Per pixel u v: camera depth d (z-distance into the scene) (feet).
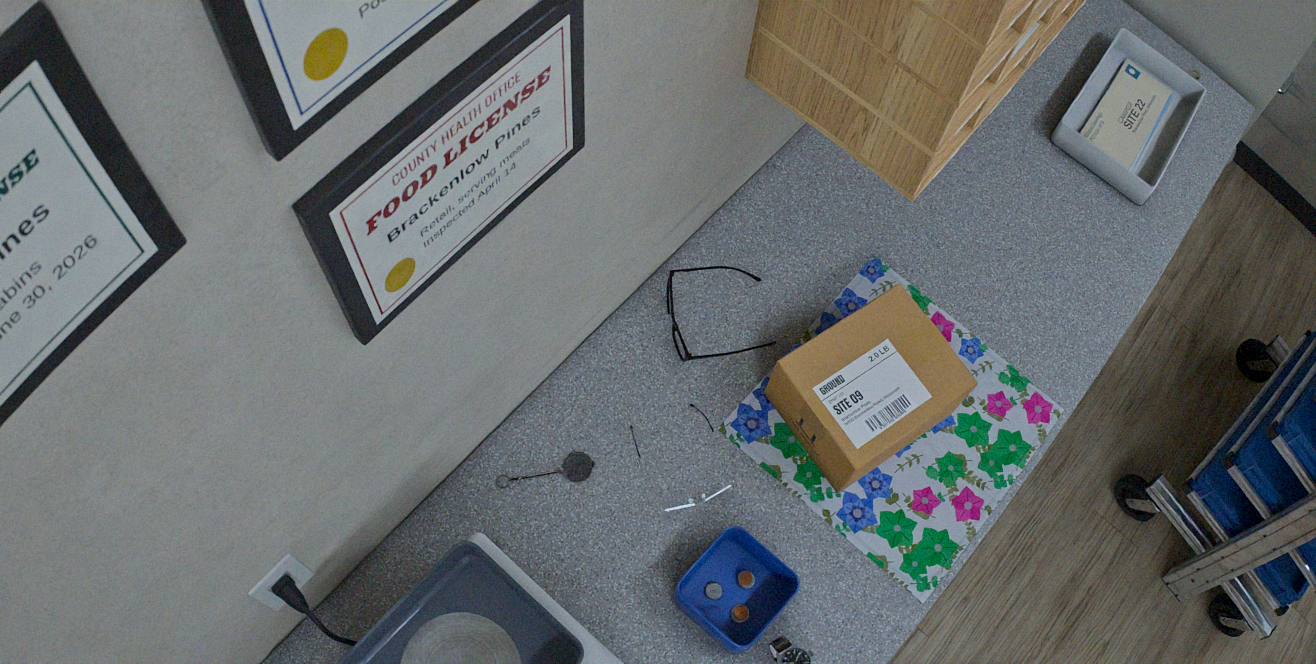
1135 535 7.787
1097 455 8.066
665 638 4.487
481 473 4.765
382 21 2.202
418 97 2.615
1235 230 9.059
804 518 4.739
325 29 2.067
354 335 3.152
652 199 4.532
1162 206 5.553
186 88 1.916
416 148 2.664
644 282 5.208
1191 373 8.407
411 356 3.614
